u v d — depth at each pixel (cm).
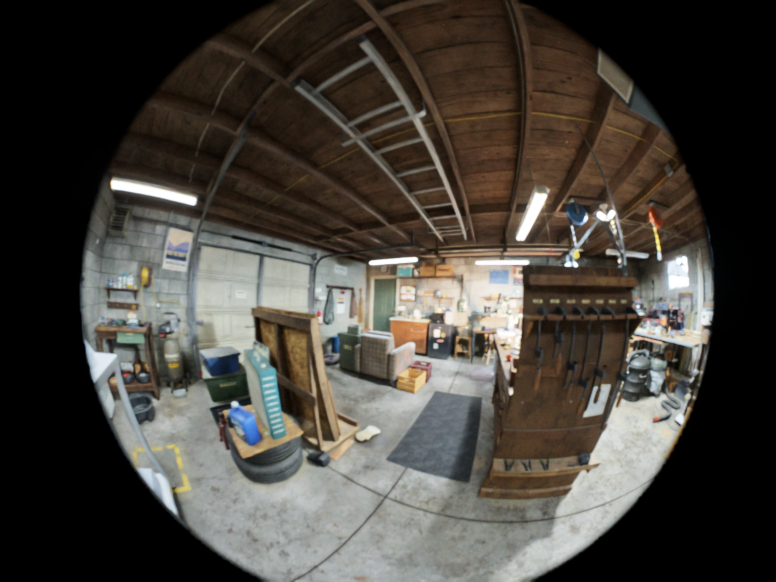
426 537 41.8
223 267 214.8
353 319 530.4
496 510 52.6
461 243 387.9
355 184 185.9
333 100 75.7
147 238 86.2
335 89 66.7
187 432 63.4
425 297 495.3
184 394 106.5
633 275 221.8
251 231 257.8
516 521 37.1
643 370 77.5
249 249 254.0
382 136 116.1
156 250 104.8
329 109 64.6
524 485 59.4
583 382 52.2
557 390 64.7
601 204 112.7
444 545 33.8
